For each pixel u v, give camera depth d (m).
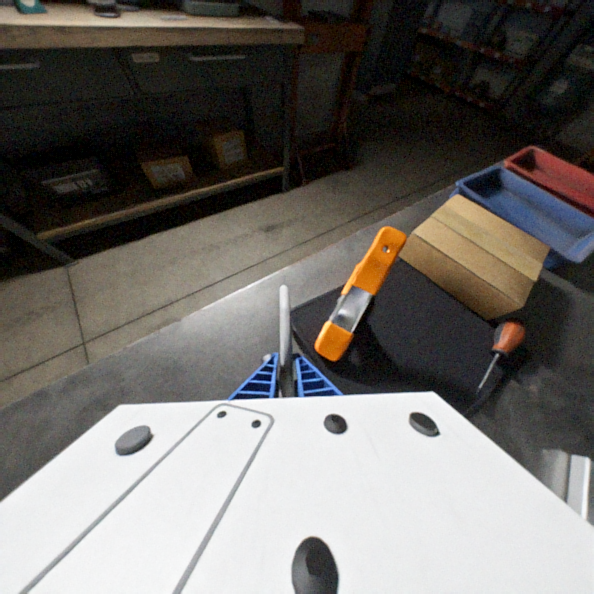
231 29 0.851
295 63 1.312
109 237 1.342
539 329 0.288
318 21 1.310
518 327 0.253
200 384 0.211
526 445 0.213
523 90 3.128
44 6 0.719
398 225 0.371
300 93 1.826
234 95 1.564
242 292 0.270
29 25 0.612
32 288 1.117
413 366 0.241
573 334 0.289
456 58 3.533
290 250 1.443
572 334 0.289
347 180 1.962
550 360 0.265
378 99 3.194
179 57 0.853
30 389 0.890
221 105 1.564
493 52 2.907
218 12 0.906
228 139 1.338
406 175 2.119
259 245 1.437
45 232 1.046
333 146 2.055
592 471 0.195
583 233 0.394
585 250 0.333
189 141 1.619
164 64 0.844
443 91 3.762
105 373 0.207
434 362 0.246
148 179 1.337
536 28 2.801
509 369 0.251
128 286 1.180
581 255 0.325
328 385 0.095
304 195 1.777
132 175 1.341
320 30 1.230
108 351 0.997
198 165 1.470
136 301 1.140
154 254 1.310
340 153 2.212
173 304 1.153
